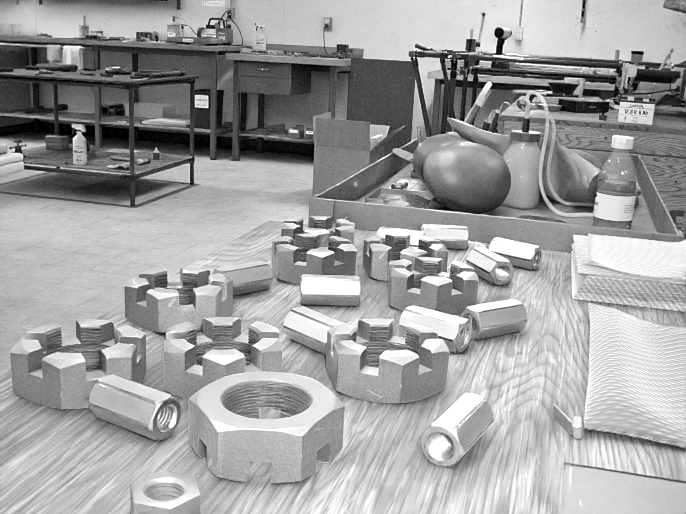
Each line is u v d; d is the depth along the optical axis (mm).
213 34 7046
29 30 7763
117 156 5353
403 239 834
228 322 568
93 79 4817
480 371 586
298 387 472
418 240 875
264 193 5552
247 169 6446
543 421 514
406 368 520
